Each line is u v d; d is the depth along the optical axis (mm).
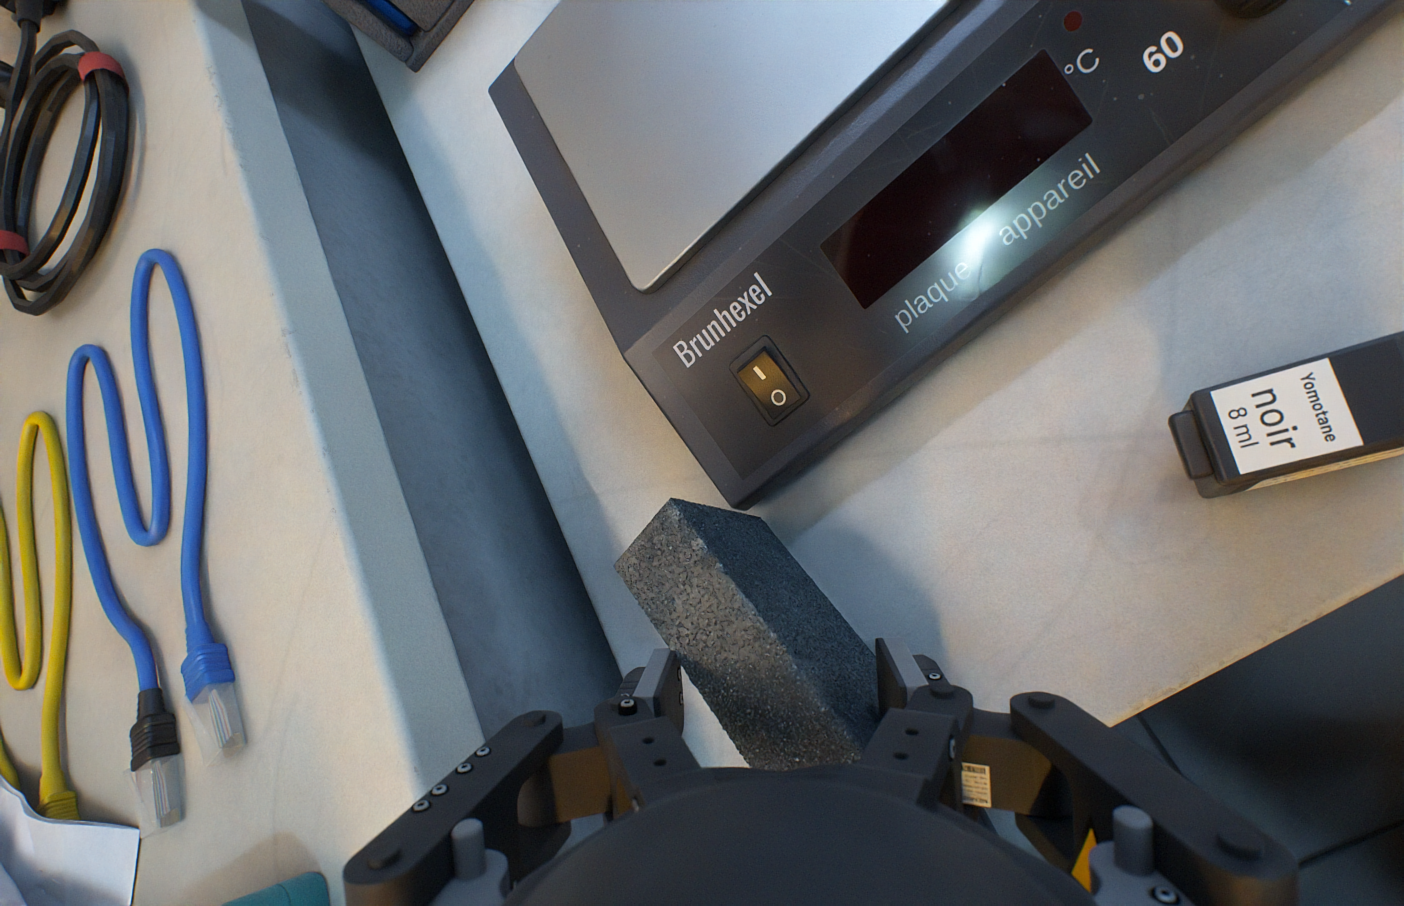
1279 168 200
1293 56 186
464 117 377
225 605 249
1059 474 217
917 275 218
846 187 218
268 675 232
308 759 217
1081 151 201
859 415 234
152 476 276
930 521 233
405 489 279
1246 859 93
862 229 219
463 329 390
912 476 238
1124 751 122
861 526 244
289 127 364
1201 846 96
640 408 296
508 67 297
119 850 253
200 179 301
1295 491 189
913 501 237
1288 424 160
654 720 139
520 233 345
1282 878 89
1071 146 201
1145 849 103
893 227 217
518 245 345
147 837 253
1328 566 183
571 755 152
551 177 276
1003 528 222
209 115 305
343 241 344
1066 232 207
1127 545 206
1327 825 757
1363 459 165
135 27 356
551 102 274
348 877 107
